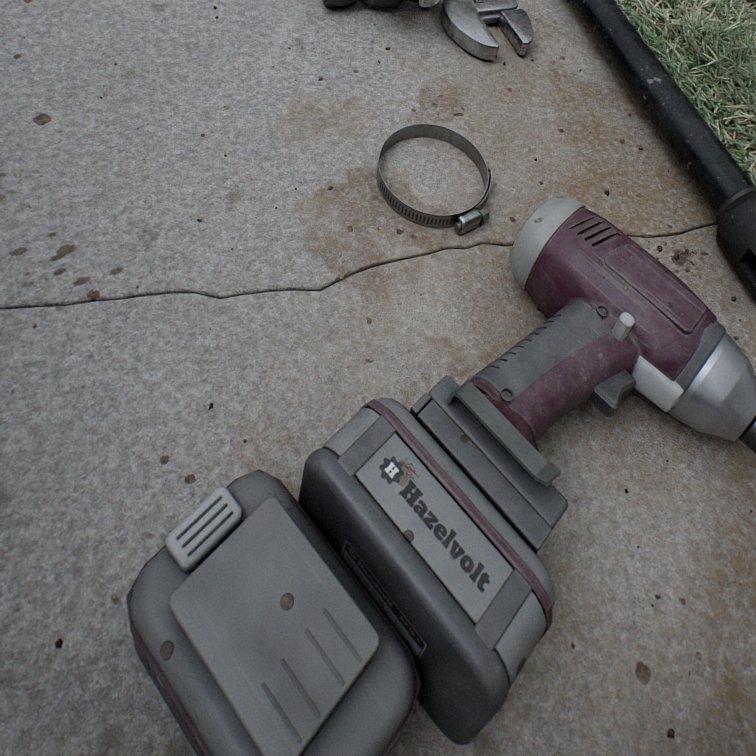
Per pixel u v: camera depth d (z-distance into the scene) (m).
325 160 0.524
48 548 0.338
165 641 0.279
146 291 0.430
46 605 0.324
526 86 0.625
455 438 0.331
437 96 0.594
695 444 0.433
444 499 0.307
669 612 0.370
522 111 0.602
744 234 0.499
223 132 0.523
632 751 0.331
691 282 0.515
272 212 0.484
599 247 0.434
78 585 0.331
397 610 0.299
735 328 0.496
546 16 0.702
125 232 0.453
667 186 0.576
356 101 0.571
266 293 0.443
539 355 0.389
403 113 0.573
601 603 0.366
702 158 0.546
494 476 0.323
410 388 0.421
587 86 0.641
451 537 0.297
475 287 0.476
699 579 0.384
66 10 0.576
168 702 0.303
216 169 0.499
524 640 0.282
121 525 0.349
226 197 0.485
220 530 0.301
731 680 0.357
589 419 0.430
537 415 0.370
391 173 0.528
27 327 0.403
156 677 0.302
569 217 0.450
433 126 0.552
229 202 0.483
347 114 0.560
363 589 0.311
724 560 0.393
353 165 0.526
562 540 0.382
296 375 0.413
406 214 0.499
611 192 0.559
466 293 0.471
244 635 0.273
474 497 0.311
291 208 0.490
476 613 0.281
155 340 0.411
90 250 0.440
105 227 0.453
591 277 0.424
